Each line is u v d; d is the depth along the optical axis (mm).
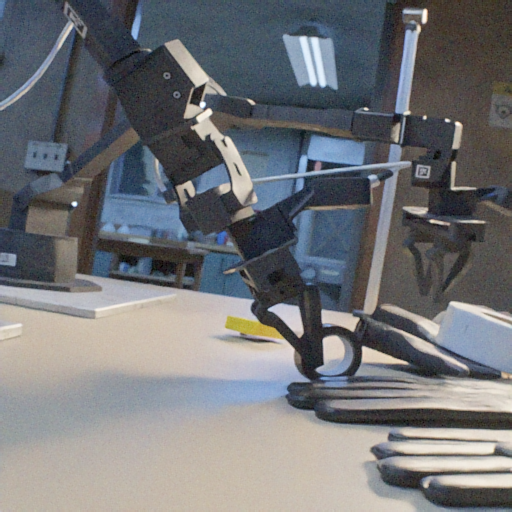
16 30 2489
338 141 6281
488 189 755
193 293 1311
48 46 2466
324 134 6602
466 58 2224
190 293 1301
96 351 562
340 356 727
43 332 616
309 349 529
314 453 352
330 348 781
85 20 484
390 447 341
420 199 2249
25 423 332
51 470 272
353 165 5784
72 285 916
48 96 2463
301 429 400
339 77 5365
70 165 914
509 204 740
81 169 906
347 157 5821
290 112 789
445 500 286
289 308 1263
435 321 1135
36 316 709
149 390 449
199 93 531
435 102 2242
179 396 444
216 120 853
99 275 6294
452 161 760
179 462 309
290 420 419
